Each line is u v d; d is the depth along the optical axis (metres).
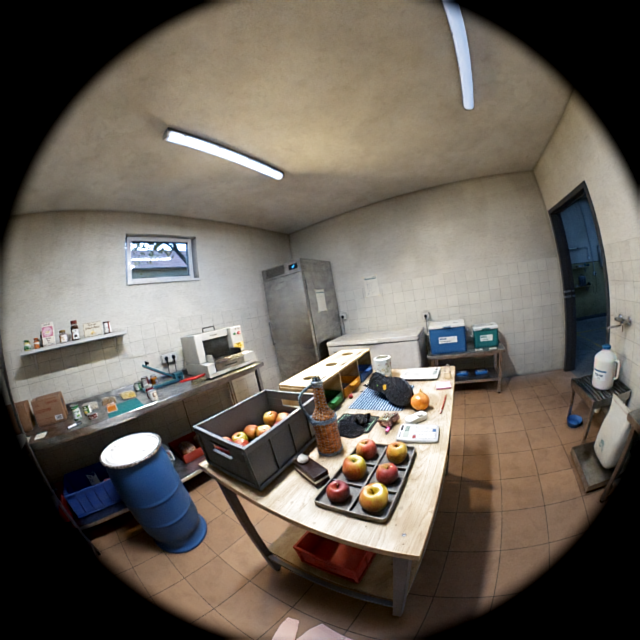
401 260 3.072
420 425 0.745
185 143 1.097
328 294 3.443
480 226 2.445
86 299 1.305
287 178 2.103
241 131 1.249
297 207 2.900
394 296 3.197
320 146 1.649
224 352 2.219
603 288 2.870
